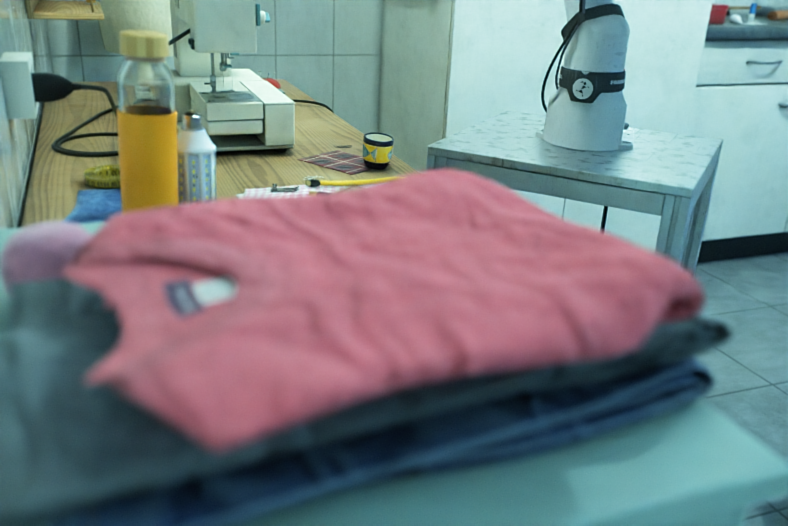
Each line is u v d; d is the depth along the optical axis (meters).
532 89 2.306
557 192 1.309
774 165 2.861
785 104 2.748
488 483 0.422
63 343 0.427
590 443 0.461
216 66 1.515
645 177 1.252
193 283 0.447
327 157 1.333
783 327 2.503
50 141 1.356
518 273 0.442
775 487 0.448
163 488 0.386
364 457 0.416
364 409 0.399
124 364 0.357
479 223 0.526
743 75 2.650
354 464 0.411
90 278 0.458
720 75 2.615
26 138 1.244
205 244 0.479
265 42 2.541
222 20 1.233
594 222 2.581
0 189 0.862
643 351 0.466
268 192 1.128
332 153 1.360
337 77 2.672
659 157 1.384
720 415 0.496
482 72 2.226
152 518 0.371
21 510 0.323
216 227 0.500
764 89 2.707
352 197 0.557
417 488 0.416
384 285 0.419
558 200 2.494
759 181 2.864
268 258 0.468
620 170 1.287
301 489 0.395
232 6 1.230
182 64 1.490
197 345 0.361
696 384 0.512
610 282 0.413
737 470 0.443
